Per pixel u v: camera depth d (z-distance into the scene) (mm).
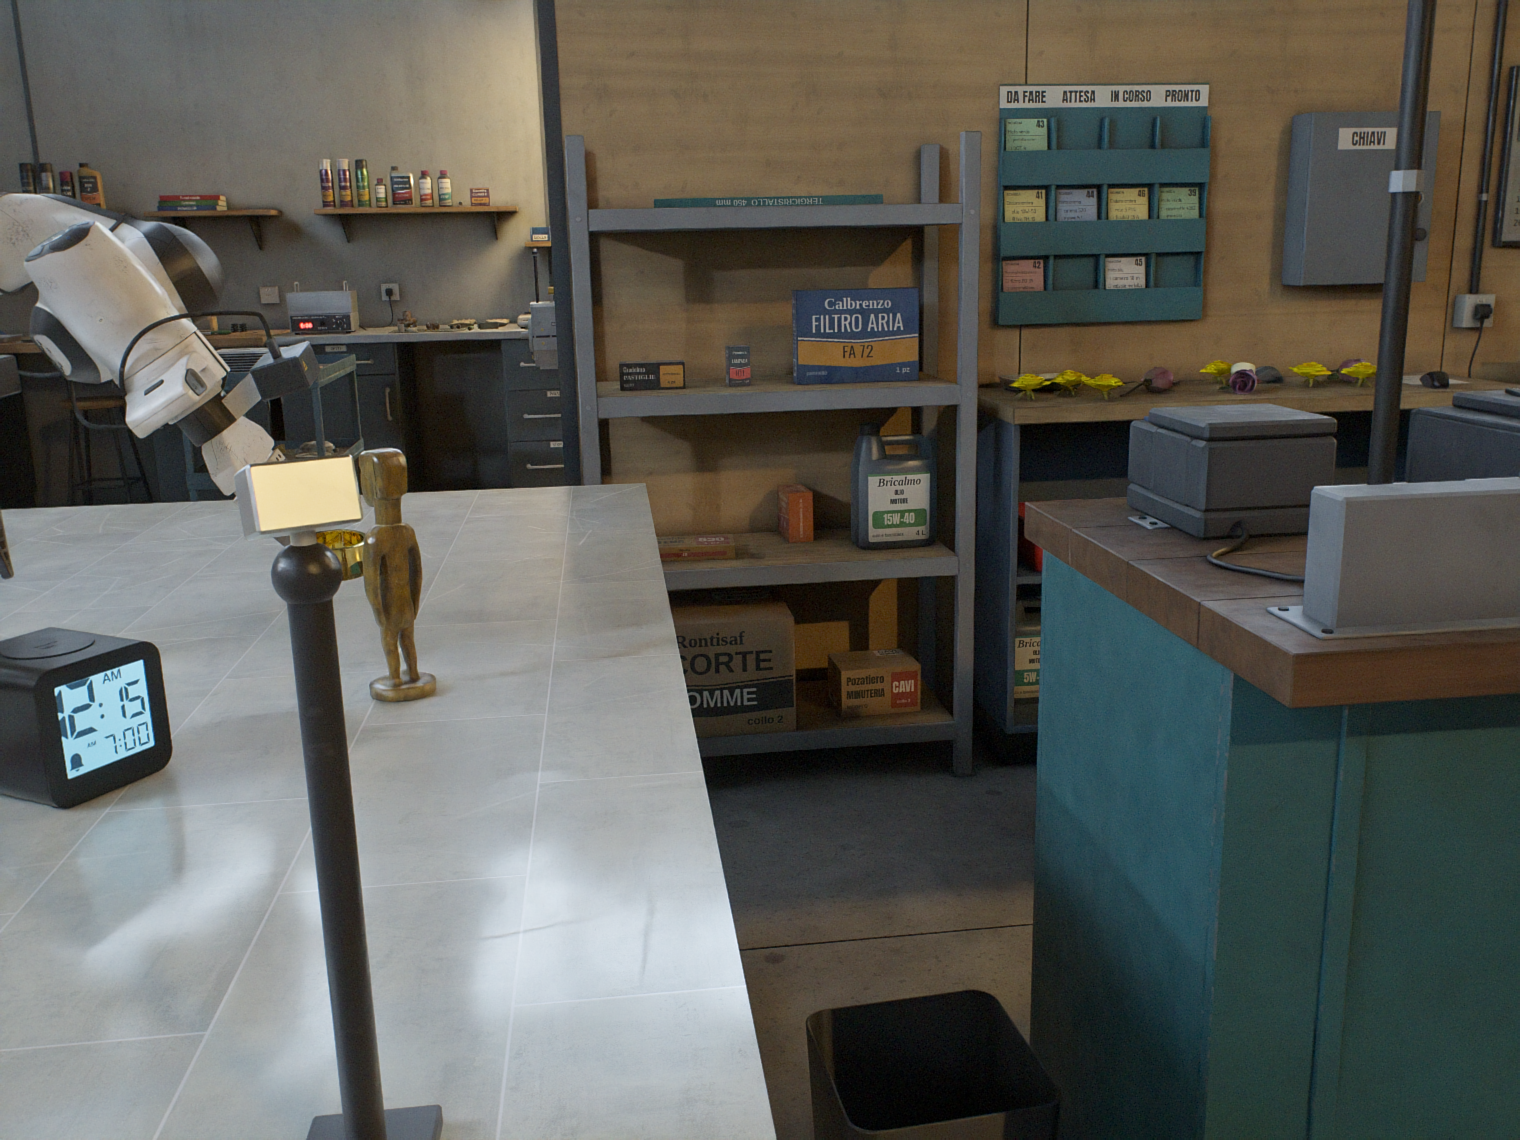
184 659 1412
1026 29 3283
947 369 3438
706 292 3311
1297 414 1444
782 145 3255
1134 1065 1434
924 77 3263
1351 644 1049
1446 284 3569
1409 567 1080
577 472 3368
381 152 6902
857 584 3538
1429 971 1264
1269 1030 1255
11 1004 761
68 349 1229
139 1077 690
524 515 2149
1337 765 1200
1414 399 3153
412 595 1286
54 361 1282
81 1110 665
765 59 3204
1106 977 1503
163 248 1291
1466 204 3525
